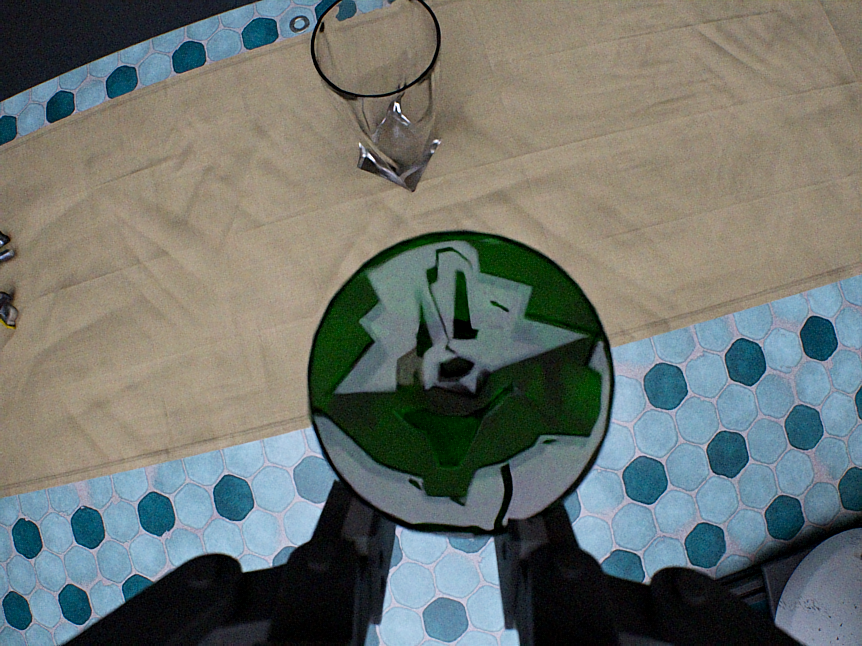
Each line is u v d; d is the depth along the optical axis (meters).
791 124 0.381
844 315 0.363
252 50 0.412
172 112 0.410
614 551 0.354
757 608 0.342
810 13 0.391
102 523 0.375
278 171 0.398
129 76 0.418
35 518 0.378
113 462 0.379
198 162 0.403
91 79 0.420
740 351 0.364
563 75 0.395
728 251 0.372
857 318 0.362
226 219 0.396
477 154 0.391
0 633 0.369
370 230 0.388
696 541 0.351
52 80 0.423
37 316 0.396
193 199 0.399
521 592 0.077
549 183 0.385
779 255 0.370
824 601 0.284
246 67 0.410
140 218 0.400
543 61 0.397
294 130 0.401
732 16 0.394
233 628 0.065
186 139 0.406
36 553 0.375
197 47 0.417
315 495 0.370
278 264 0.389
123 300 0.393
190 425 0.379
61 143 0.413
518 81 0.396
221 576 0.069
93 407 0.385
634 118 0.388
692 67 0.390
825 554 0.308
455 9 0.406
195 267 0.393
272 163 0.399
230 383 0.381
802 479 0.351
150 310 0.391
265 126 0.403
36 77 0.413
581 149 0.387
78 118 0.415
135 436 0.381
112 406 0.384
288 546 0.366
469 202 0.387
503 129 0.392
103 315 0.393
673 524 0.353
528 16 0.402
